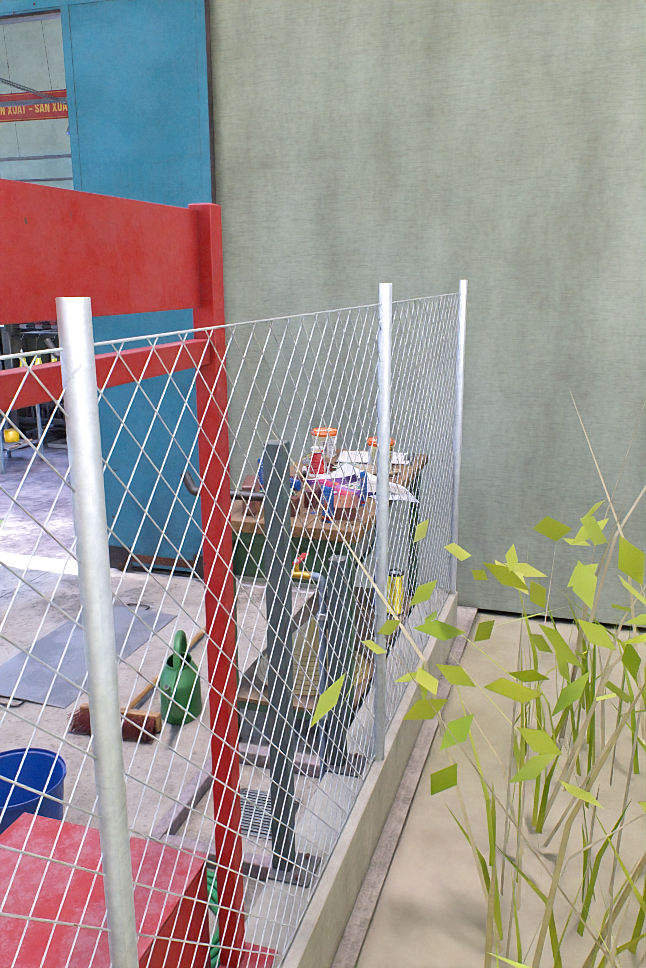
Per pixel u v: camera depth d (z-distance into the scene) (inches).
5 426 283.40
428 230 142.32
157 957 55.88
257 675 114.54
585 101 130.23
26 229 35.39
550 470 145.66
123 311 43.22
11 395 34.47
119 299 42.77
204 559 56.20
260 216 150.91
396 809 97.33
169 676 115.35
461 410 132.23
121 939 38.44
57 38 591.27
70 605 157.99
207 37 143.56
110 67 149.61
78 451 32.63
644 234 132.14
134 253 43.85
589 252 135.27
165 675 115.96
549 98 131.70
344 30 138.78
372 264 146.69
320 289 150.70
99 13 147.85
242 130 148.16
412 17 135.06
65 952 54.01
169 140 149.46
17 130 618.30
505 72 132.76
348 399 154.06
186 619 151.34
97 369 40.41
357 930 79.39
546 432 144.30
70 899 58.60
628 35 126.30
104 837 37.14
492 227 138.99
